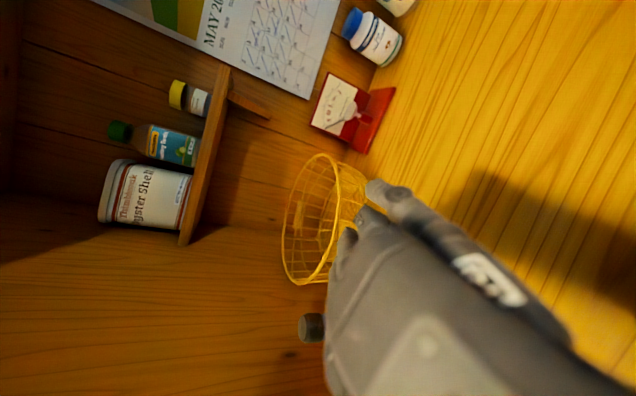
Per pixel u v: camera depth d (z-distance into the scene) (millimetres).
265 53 407
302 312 300
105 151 370
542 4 220
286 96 451
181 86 324
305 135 490
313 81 453
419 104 346
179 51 368
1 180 325
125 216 328
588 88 175
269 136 462
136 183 327
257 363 212
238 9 374
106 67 341
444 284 51
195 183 336
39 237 274
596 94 170
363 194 422
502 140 223
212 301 267
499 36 253
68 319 195
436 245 68
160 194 341
